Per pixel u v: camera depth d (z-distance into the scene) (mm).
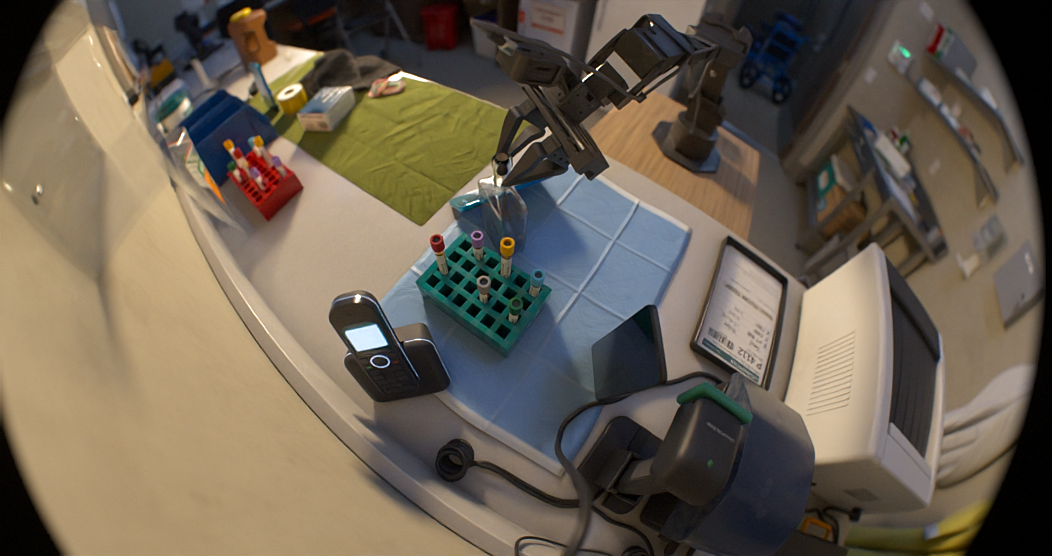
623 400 391
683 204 557
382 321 278
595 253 491
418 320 427
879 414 177
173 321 148
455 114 641
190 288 220
